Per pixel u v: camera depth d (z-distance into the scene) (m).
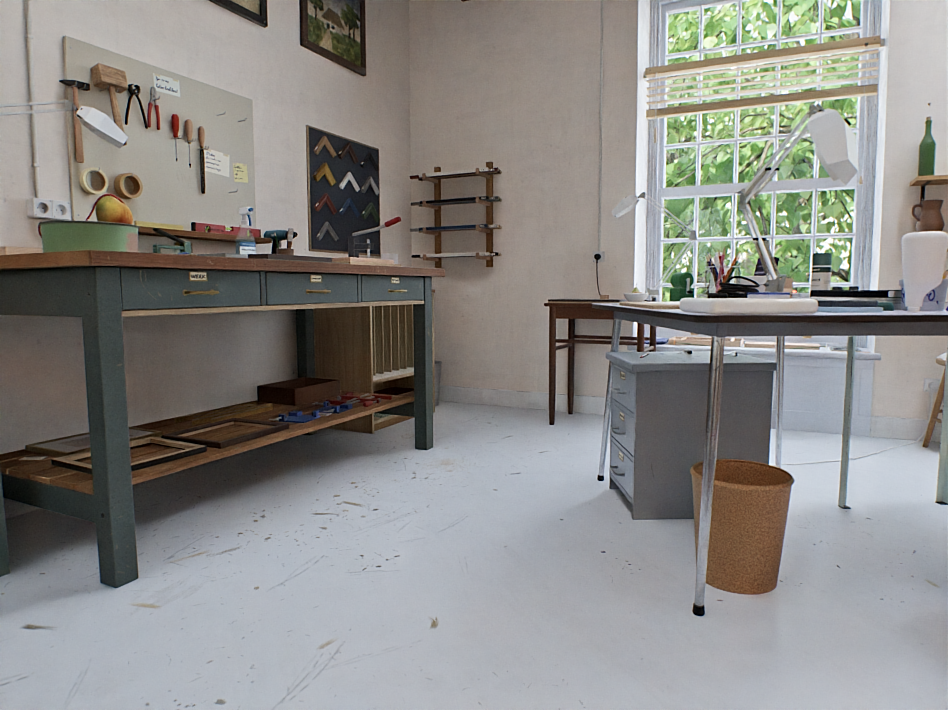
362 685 1.273
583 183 3.979
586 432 3.548
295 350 3.526
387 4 4.172
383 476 2.722
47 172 2.291
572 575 1.769
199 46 2.863
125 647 1.402
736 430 2.171
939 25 3.104
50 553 1.907
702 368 2.126
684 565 1.827
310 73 3.537
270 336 3.349
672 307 1.811
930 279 1.510
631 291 3.908
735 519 1.622
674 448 2.172
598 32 3.853
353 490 2.531
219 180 2.980
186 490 2.527
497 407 4.313
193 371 2.915
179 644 1.418
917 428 3.293
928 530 2.064
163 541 2.008
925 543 1.958
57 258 1.599
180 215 2.795
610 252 3.944
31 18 2.210
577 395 4.105
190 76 2.828
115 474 1.670
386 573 1.786
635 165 3.829
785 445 3.223
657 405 2.156
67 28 2.327
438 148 4.405
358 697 1.235
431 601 1.623
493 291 4.318
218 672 1.313
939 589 1.653
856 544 1.960
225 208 3.019
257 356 3.271
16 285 1.798
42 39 2.249
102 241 1.711
